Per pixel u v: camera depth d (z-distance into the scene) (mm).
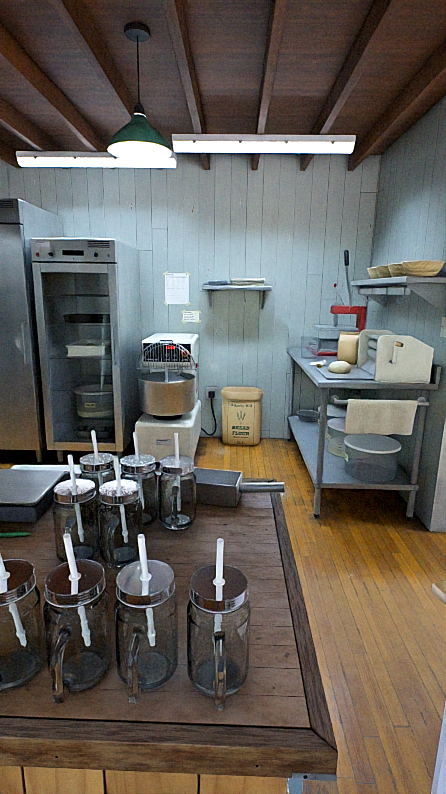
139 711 545
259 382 4254
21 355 3395
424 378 2611
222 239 3964
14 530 946
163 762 512
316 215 3895
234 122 3096
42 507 999
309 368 3031
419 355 2581
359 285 3526
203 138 2957
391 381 2589
